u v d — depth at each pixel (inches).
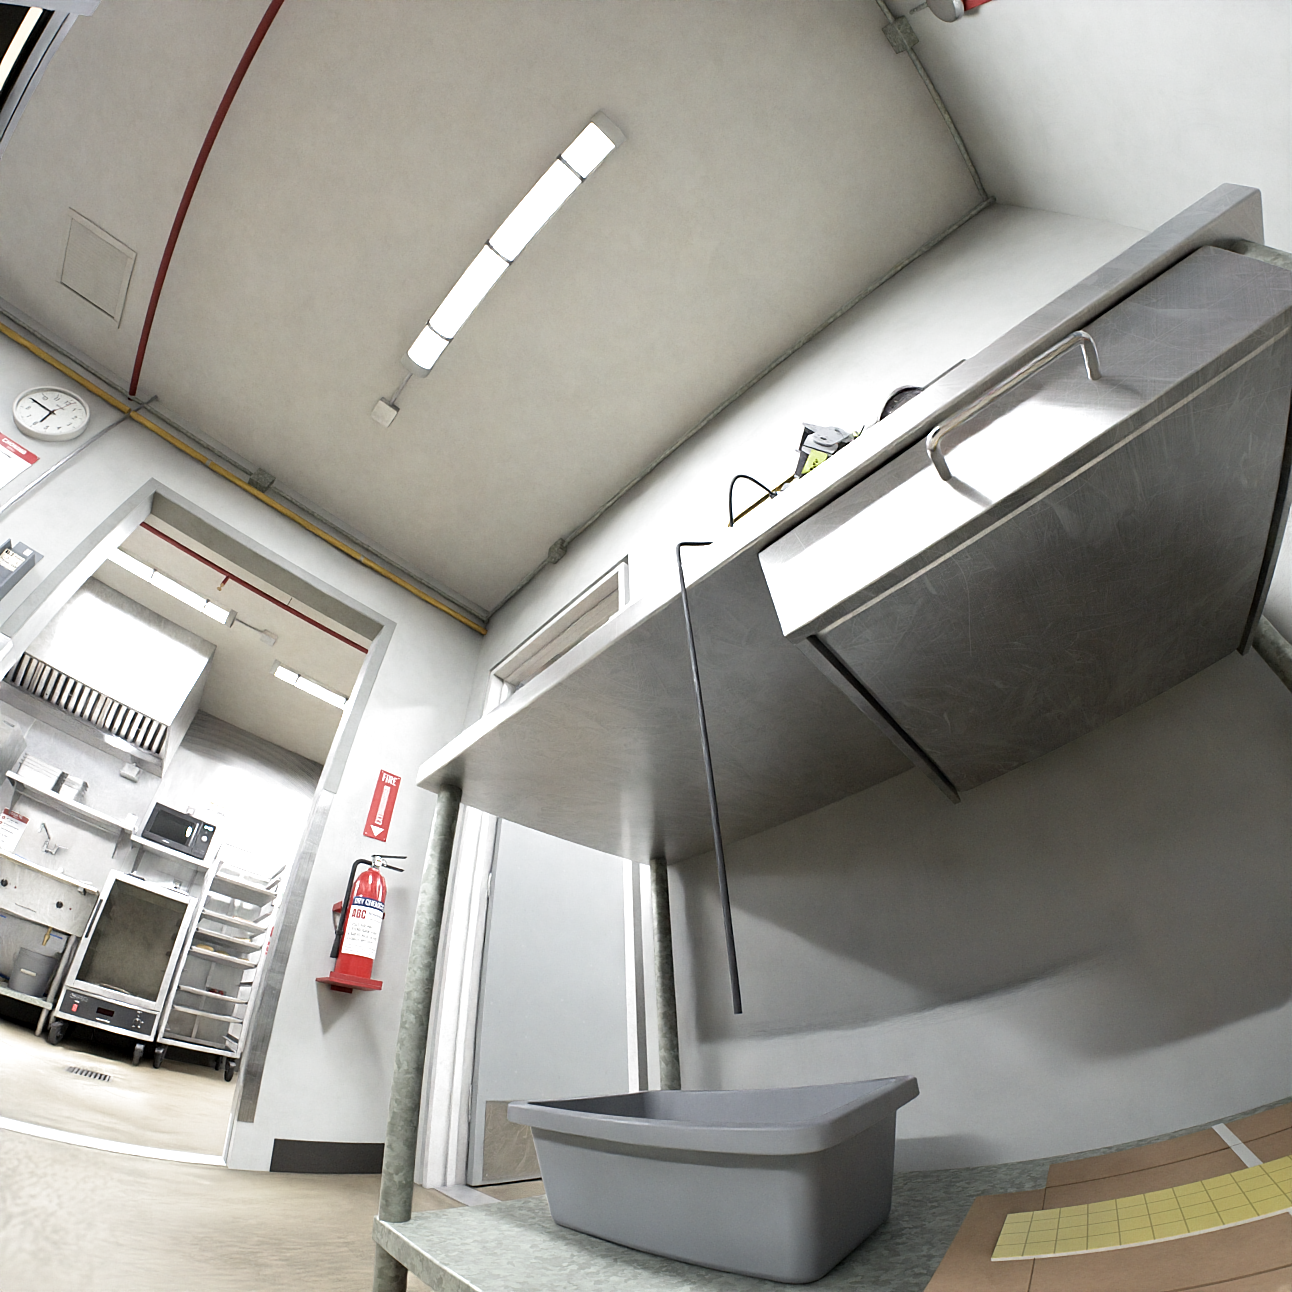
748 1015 31.59
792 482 40.07
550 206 57.35
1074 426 10.81
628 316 71.85
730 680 24.07
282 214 54.29
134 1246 15.42
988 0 25.72
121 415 64.64
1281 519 11.73
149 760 118.60
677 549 19.47
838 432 32.94
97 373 61.73
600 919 81.73
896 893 29.19
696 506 71.74
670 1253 13.01
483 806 33.58
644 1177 15.12
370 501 93.68
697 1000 34.97
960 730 20.97
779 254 64.74
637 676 23.57
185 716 121.94
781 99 48.58
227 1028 104.31
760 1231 11.69
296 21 35.89
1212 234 8.75
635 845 39.67
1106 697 19.98
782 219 60.88
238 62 37.74
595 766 29.68
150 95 37.14
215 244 55.06
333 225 56.97
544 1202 19.57
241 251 56.81
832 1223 11.57
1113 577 14.16
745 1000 32.39
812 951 31.09
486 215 59.18
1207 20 12.92
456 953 62.91
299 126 45.98
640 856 41.72
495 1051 56.80
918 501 13.90
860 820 33.65
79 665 89.56
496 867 73.80
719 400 82.85
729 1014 32.59
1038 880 23.41
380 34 39.42
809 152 53.64
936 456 12.82
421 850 76.04
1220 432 9.84
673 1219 13.62
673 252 64.72
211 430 77.82
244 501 79.50
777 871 36.32
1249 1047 12.10
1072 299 11.74
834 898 32.05
